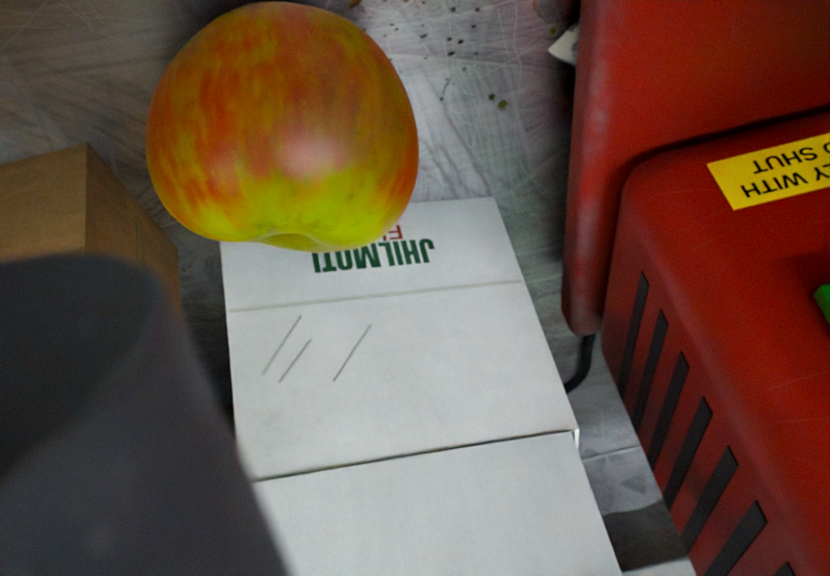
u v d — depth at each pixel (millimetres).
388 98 207
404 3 240
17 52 227
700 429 245
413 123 219
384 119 205
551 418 263
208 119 193
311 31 202
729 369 219
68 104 243
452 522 236
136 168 269
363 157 201
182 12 227
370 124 201
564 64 274
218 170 195
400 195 217
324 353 265
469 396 263
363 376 262
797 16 236
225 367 382
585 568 234
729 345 221
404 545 230
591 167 272
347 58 202
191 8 226
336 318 275
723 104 259
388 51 252
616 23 222
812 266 228
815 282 225
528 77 275
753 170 249
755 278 227
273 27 200
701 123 264
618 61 233
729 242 235
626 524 571
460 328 280
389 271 291
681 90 249
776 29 238
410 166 217
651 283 256
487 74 269
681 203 247
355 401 256
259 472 237
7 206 245
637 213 258
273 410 250
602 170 273
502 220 315
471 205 318
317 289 281
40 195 245
